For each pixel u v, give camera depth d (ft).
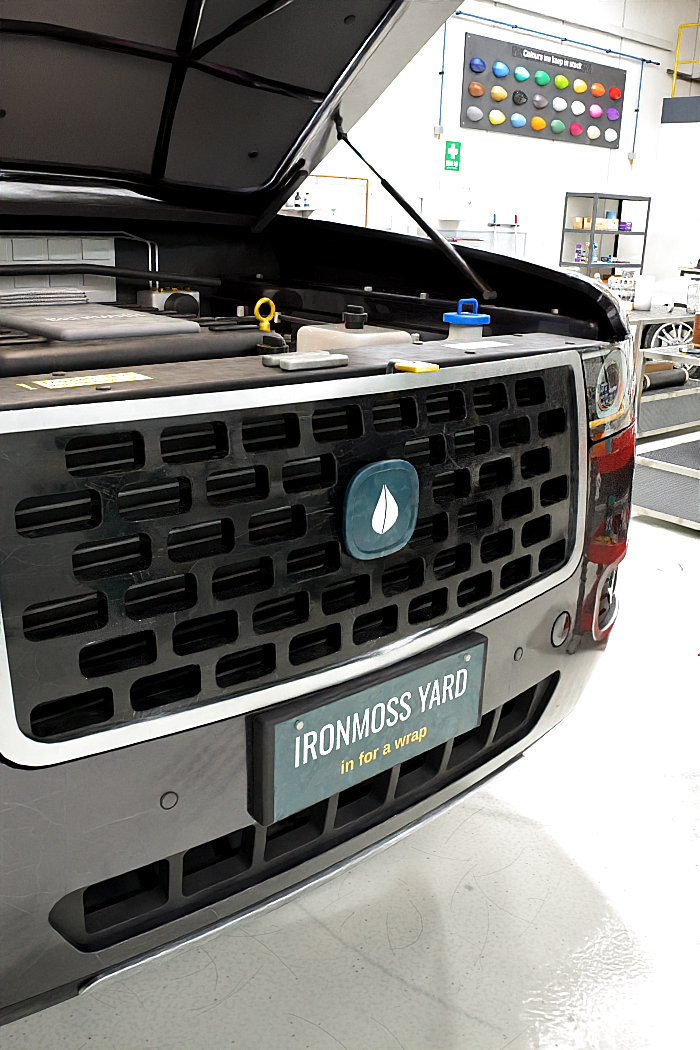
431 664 4.185
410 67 30.770
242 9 5.631
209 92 6.334
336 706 3.838
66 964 3.515
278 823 4.817
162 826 3.523
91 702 3.756
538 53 34.478
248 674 3.686
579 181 38.052
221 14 5.644
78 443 3.449
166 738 3.435
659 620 11.294
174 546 3.830
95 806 3.331
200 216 7.689
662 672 9.973
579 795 7.767
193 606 3.422
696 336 14.792
